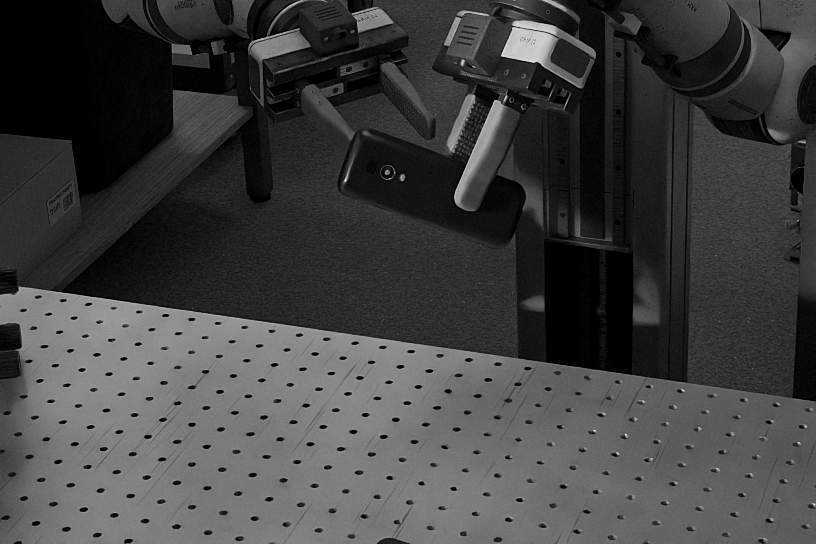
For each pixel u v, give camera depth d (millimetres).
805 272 2588
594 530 1371
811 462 1435
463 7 4625
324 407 1534
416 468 1452
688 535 1361
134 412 1541
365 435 1495
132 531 1396
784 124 1561
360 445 1483
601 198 1966
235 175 3836
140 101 3393
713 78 1488
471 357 1593
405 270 3445
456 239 3544
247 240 3579
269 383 1571
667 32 1435
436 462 1457
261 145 3662
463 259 3472
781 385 3044
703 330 3208
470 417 1511
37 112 3259
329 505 1414
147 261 3522
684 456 1449
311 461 1466
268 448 1485
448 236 3556
